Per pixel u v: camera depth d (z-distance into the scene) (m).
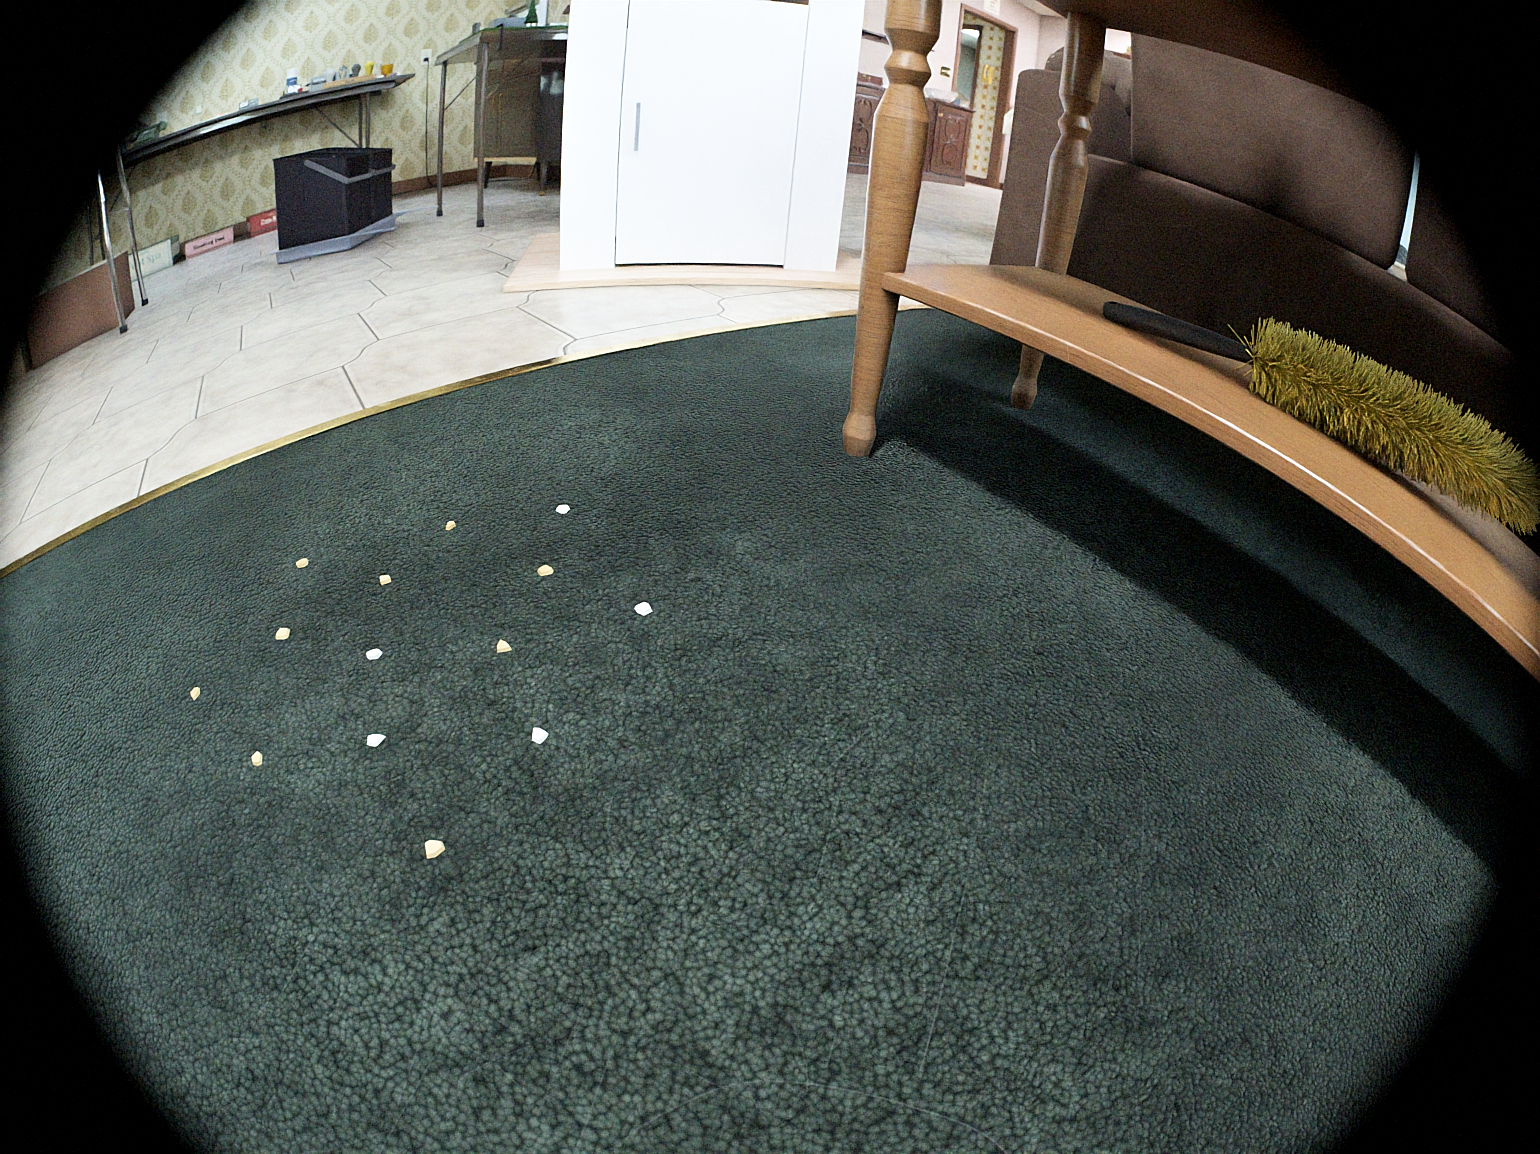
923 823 0.389
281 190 1.608
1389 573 0.704
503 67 2.497
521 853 0.351
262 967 0.263
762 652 0.492
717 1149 0.239
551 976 0.298
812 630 0.515
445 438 0.717
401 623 0.481
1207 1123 0.231
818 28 1.070
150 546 0.527
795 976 0.312
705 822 0.380
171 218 2.473
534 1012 0.281
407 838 0.346
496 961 0.299
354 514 0.590
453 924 0.311
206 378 0.907
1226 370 0.544
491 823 0.363
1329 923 0.317
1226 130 0.772
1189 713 0.471
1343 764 0.429
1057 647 0.521
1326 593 0.635
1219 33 0.429
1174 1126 0.234
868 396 0.697
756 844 0.372
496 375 0.860
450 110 3.308
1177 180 0.891
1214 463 0.878
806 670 0.482
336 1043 0.244
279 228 1.690
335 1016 0.255
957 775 0.418
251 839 0.321
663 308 1.145
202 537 0.546
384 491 0.625
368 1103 0.224
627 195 1.243
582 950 0.312
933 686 0.478
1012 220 1.172
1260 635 0.558
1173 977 0.305
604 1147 0.233
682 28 1.032
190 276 1.932
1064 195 0.718
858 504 0.661
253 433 0.727
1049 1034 0.285
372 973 0.279
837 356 0.999
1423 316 0.620
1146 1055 0.269
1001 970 0.316
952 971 0.316
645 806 0.385
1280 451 0.387
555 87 2.344
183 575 0.498
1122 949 0.322
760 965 0.315
